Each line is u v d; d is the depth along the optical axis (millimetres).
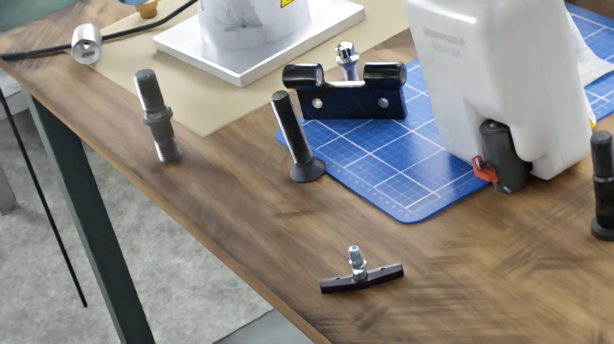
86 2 1670
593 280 974
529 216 1061
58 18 1645
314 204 1148
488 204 1089
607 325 928
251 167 1226
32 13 3119
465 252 1039
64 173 1696
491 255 1028
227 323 2357
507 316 961
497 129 1068
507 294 983
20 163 3059
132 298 1828
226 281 2469
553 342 926
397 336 969
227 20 1402
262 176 1208
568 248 1014
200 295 2449
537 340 931
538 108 1048
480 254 1032
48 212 1727
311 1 1476
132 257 2611
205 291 2457
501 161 1077
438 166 1150
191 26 1491
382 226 1096
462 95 1077
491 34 1006
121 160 1293
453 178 1129
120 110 1388
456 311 979
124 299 1821
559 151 1072
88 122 1380
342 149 1212
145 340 1868
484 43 1011
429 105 1246
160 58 1476
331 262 1068
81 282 2575
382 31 1409
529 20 1018
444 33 1052
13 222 2834
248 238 1125
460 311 978
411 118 1232
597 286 967
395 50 1365
